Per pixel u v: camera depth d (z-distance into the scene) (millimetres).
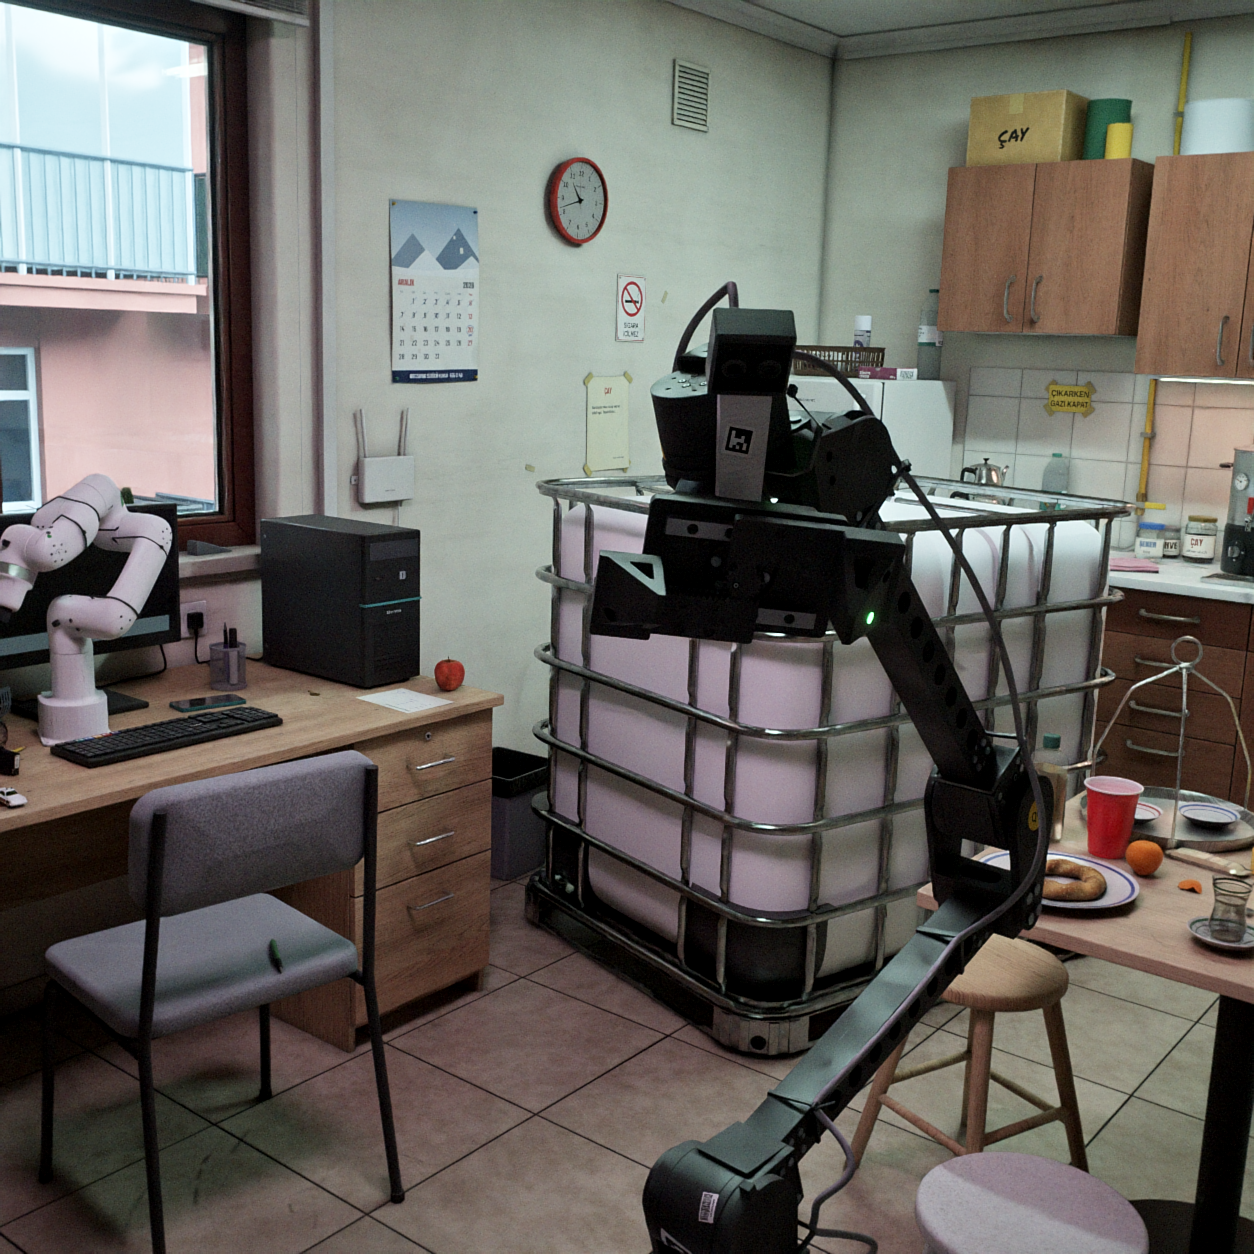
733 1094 2985
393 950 3133
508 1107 2905
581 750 3545
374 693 3238
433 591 4087
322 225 3560
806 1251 975
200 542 3465
